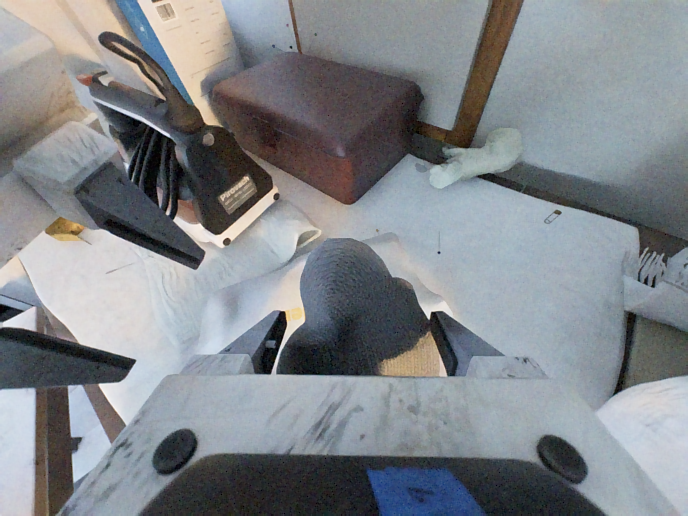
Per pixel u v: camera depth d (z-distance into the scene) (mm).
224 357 75
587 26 297
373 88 342
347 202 359
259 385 52
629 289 257
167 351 264
